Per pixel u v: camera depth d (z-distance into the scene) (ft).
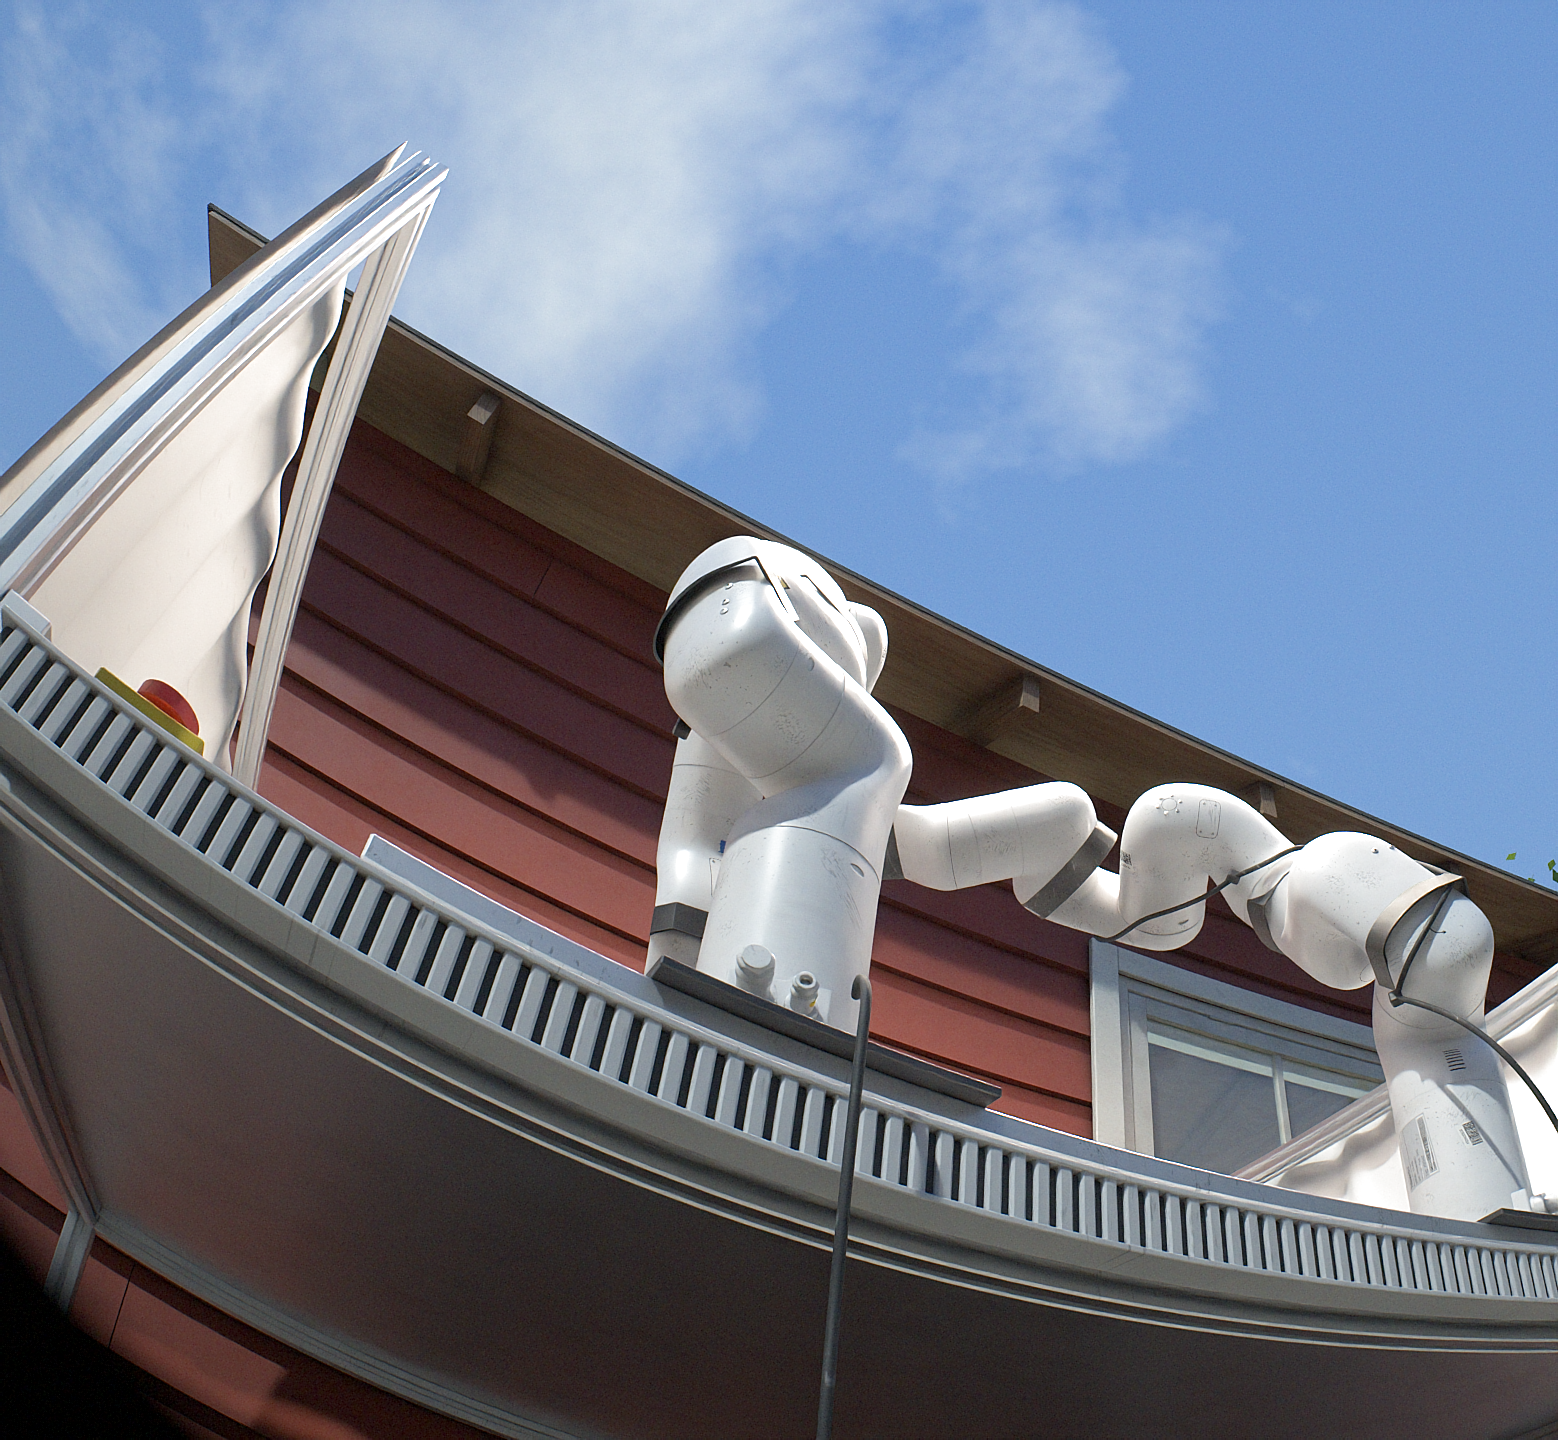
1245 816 3.669
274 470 3.020
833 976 1.961
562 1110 1.356
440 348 7.205
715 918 2.048
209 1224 2.189
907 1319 1.908
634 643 7.410
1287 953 3.402
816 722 2.425
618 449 7.591
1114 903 3.861
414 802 5.515
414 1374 2.806
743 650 2.354
